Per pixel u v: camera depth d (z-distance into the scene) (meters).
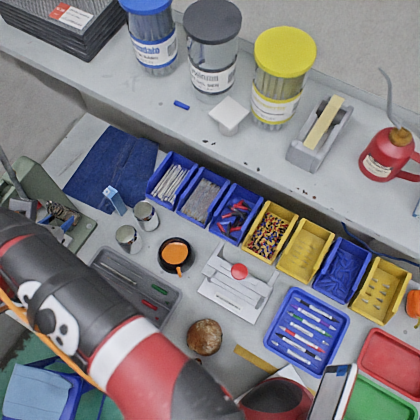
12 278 0.494
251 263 1.233
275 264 1.231
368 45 0.656
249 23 0.749
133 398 0.411
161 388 0.408
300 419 0.721
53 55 0.811
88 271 0.502
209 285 1.193
